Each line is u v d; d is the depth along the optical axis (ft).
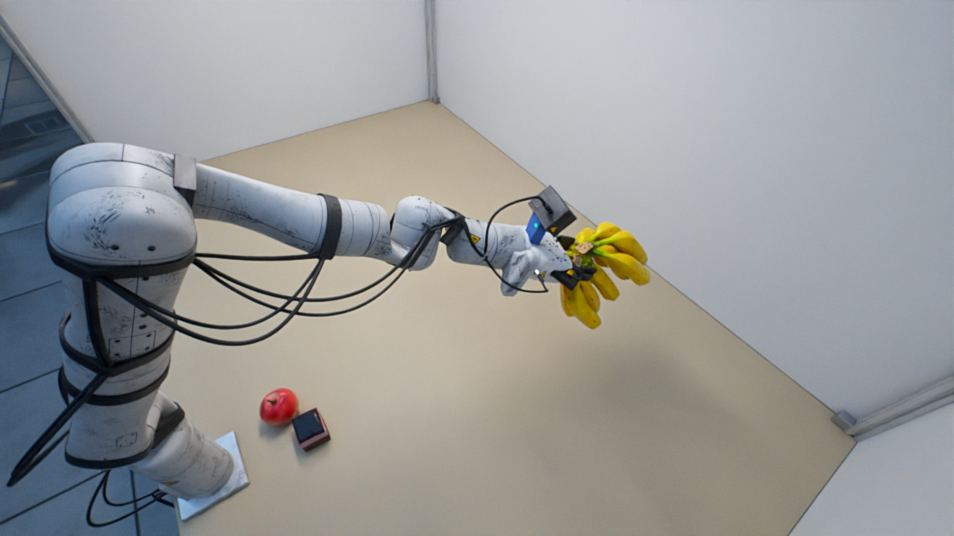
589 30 3.486
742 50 2.606
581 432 2.891
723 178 3.042
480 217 4.421
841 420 2.950
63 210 0.929
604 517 2.540
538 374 3.184
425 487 2.616
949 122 2.001
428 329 3.427
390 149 5.259
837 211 2.532
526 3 3.949
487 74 4.914
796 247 2.814
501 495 2.602
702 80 2.884
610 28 3.314
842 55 2.224
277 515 2.482
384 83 5.649
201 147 4.833
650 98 3.271
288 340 3.306
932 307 2.339
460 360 3.241
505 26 4.321
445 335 3.393
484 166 5.079
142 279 1.071
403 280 3.779
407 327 3.433
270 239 4.076
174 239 1.045
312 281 1.389
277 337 3.321
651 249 3.896
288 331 3.363
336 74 5.192
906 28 1.993
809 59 2.347
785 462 2.804
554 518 2.526
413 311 3.546
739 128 2.809
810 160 2.542
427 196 4.633
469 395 3.047
